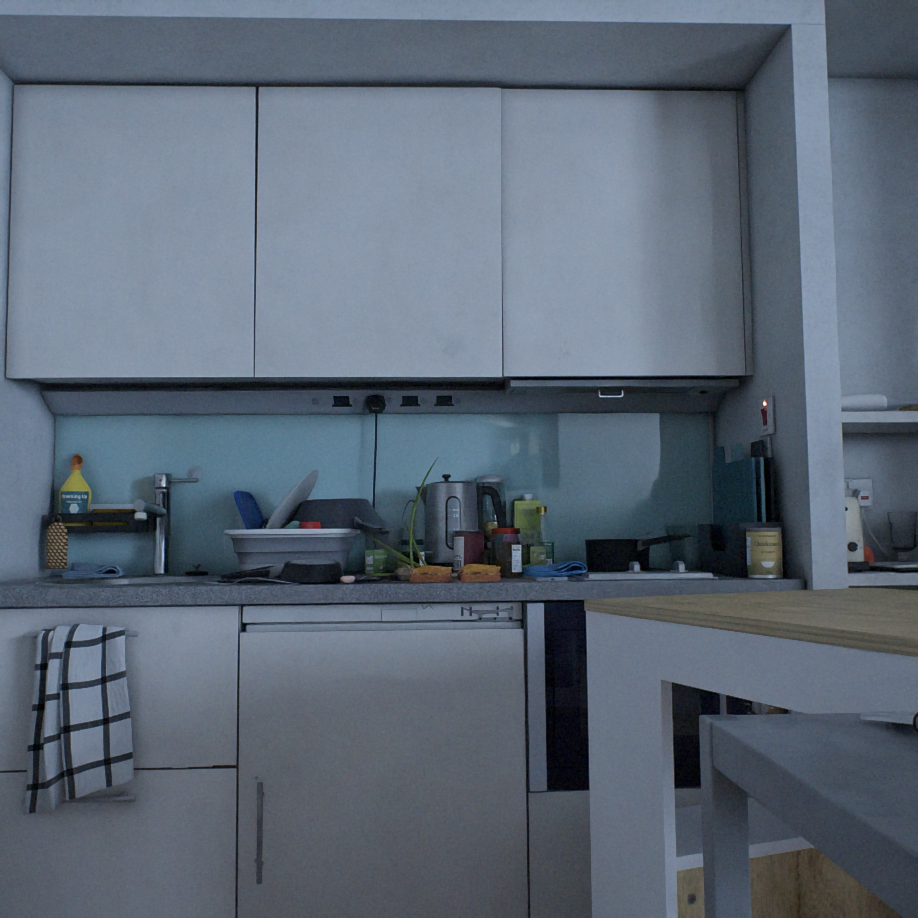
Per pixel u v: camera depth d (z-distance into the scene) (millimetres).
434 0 2109
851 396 2523
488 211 2374
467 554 2336
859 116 2800
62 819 1991
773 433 2251
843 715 662
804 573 2086
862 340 2748
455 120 2392
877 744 572
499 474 2668
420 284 2358
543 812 2031
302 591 2027
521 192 2399
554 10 2119
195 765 2010
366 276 2358
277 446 2649
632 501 2677
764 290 2316
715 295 2398
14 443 2369
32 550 2475
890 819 425
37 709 1962
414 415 2671
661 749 1323
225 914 1989
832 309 2090
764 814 1513
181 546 2618
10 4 2071
